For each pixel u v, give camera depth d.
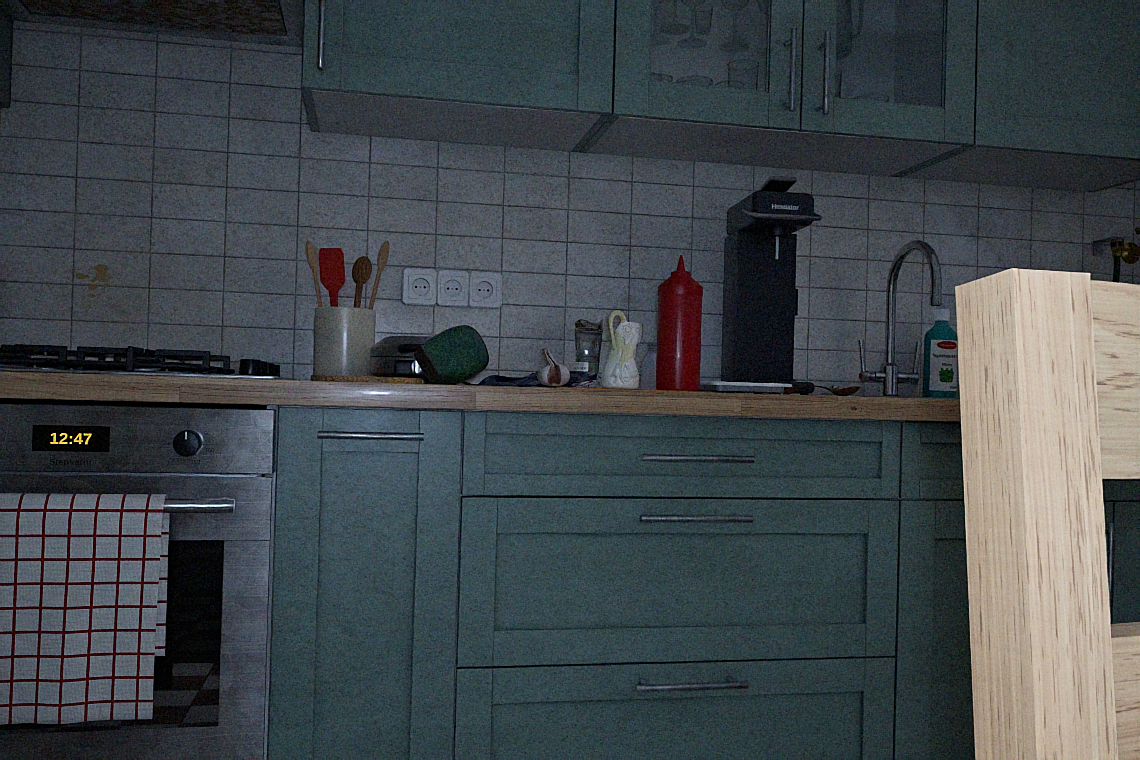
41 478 1.510
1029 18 2.167
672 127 2.060
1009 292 0.367
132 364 1.609
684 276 1.740
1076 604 0.357
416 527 1.646
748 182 2.371
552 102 1.948
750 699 1.767
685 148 2.230
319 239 2.174
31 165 2.060
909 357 2.452
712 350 2.351
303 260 2.167
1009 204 2.509
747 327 2.179
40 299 2.062
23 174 2.056
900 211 2.450
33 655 1.441
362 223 2.192
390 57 1.894
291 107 2.163
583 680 1.700
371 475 1.639
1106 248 2.564
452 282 2.229
